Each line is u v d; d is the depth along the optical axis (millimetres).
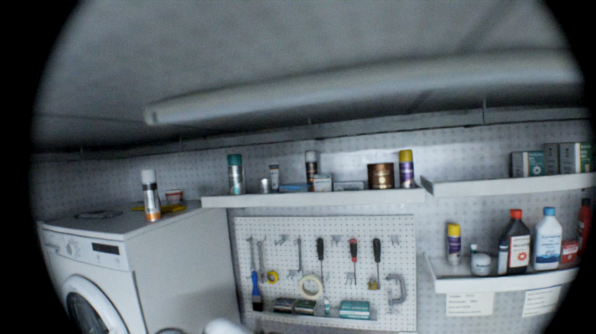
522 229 805
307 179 1085
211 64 331
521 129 934
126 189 1427
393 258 1075
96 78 316
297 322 1212
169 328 512
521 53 324
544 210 802
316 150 1153
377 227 1084
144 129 848
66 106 421
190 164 1332
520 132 936
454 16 239
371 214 1110
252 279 1231
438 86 370
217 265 1152
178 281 907
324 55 336
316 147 1152
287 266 1203
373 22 251
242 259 1264
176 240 921
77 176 1141
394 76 376
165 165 1377
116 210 1120
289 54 323
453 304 1040
